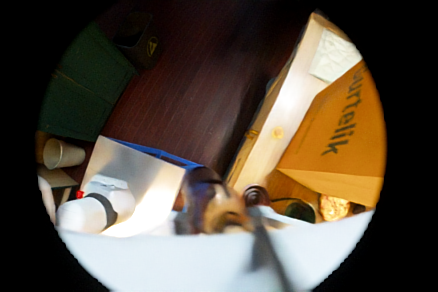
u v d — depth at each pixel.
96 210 0.373
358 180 0.152
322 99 0.338
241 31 1.426
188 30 1.459
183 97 1.375
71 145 1.226
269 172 0.388
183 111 1.360
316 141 0.266
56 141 1.164
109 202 0.430
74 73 0.838
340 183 0.209
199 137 1.325
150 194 0.538
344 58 0.406
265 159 0.392
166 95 1.386
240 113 1.330
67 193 1.224
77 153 1.262
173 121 1.354
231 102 1.345
